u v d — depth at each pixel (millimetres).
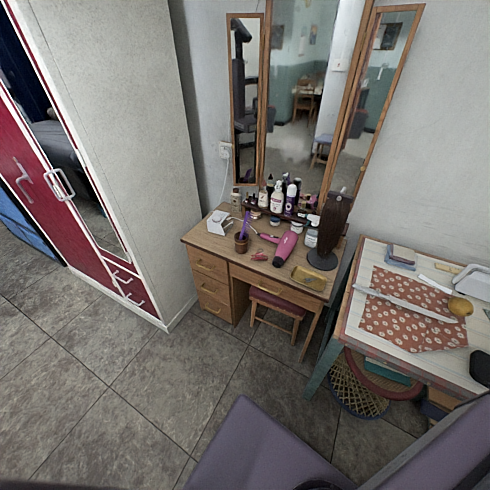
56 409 1259
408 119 824
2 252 2197
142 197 1014
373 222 1109
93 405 1272
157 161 1025
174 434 1177
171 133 1046
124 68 780
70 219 1221
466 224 925
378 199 1035
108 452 1127
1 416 1237
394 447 1136
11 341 1546
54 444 1150
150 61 853
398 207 1013
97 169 805
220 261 1170
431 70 728
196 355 1472
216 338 1555
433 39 690
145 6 777
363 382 1013
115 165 858
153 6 800
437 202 930
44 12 572
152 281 1248
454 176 854
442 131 799
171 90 974
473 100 721
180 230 1325
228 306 1421
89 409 1259
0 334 1583
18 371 1405
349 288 905
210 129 1255
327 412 1244
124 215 961
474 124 751
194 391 1321
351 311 818
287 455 391
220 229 1222
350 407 1222
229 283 1274
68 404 1276
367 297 860
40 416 1236
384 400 1102
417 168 896
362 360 1076
